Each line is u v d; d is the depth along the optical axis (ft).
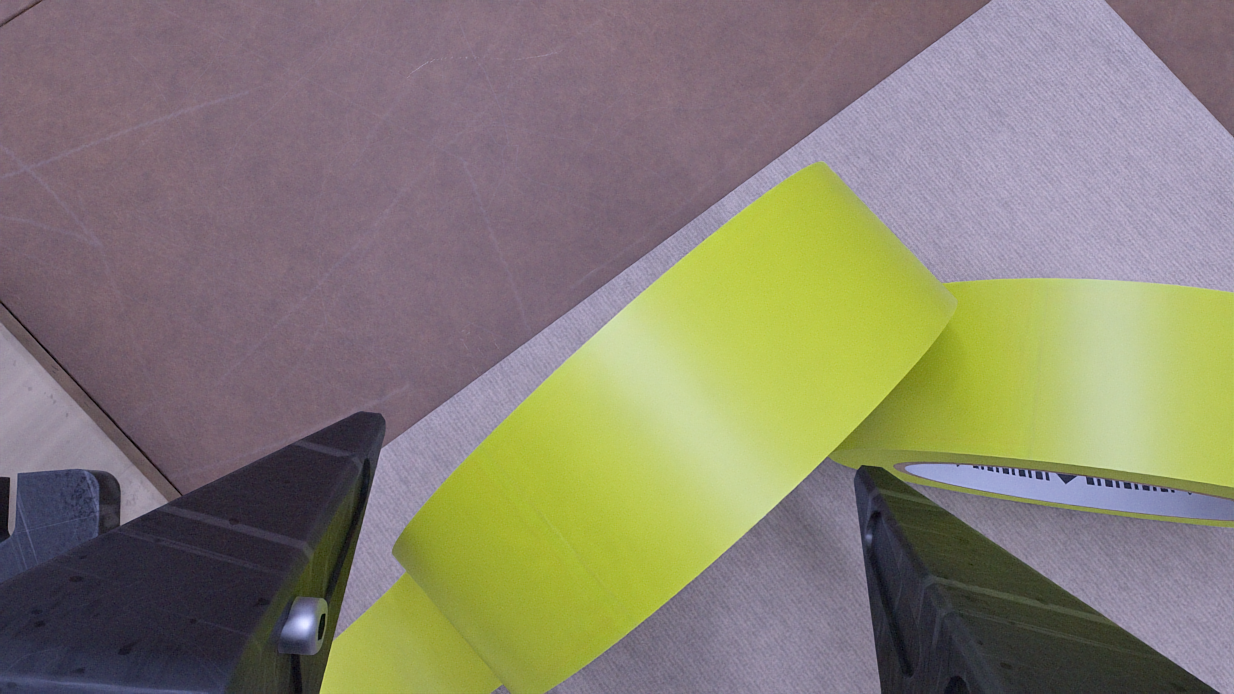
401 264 0.832
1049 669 0.321
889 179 0.824
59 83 0.876
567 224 0.833
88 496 0.731
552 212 0.835
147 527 0.333
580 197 0.837
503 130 0.851
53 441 0.770
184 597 0.298
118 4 0.888
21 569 0.723
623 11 0.866
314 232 0.841
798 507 0.778
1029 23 0.844
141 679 0.264
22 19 0.889
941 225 0.815
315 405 0.813
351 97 0.862
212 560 0.319
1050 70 0.836
